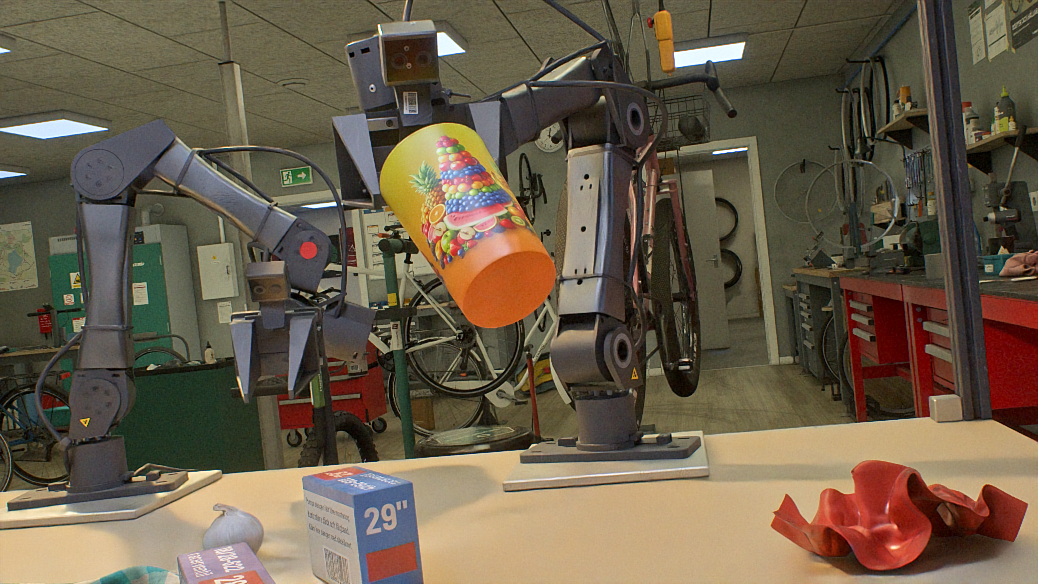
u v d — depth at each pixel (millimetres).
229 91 4909
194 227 10126
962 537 688
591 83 973
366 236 9817
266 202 1199
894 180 7360
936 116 1111
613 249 1077
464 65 7030
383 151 771
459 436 2944
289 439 7340
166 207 10168
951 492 656
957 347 1118
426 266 9728
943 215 1118
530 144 9524
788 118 9121
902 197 7062
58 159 9156
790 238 9160
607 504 909
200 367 4987
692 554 728
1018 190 4194
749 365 9417
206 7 5031
